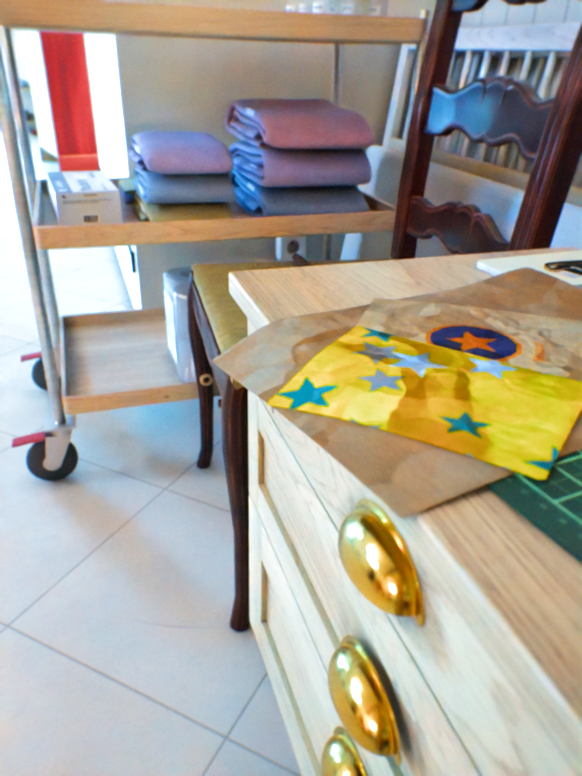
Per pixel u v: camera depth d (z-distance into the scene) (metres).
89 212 1.208
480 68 1.576
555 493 0.337
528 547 0.303
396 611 0.378
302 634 0.646
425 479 0.345
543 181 0.789
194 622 1.015
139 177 1.235
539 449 0.368
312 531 0.594
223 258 1.883
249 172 1.328
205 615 1.028
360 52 1.741
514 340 0.511
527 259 0.708
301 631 0.648
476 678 0.326
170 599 1.056
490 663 0.312
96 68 2.363
